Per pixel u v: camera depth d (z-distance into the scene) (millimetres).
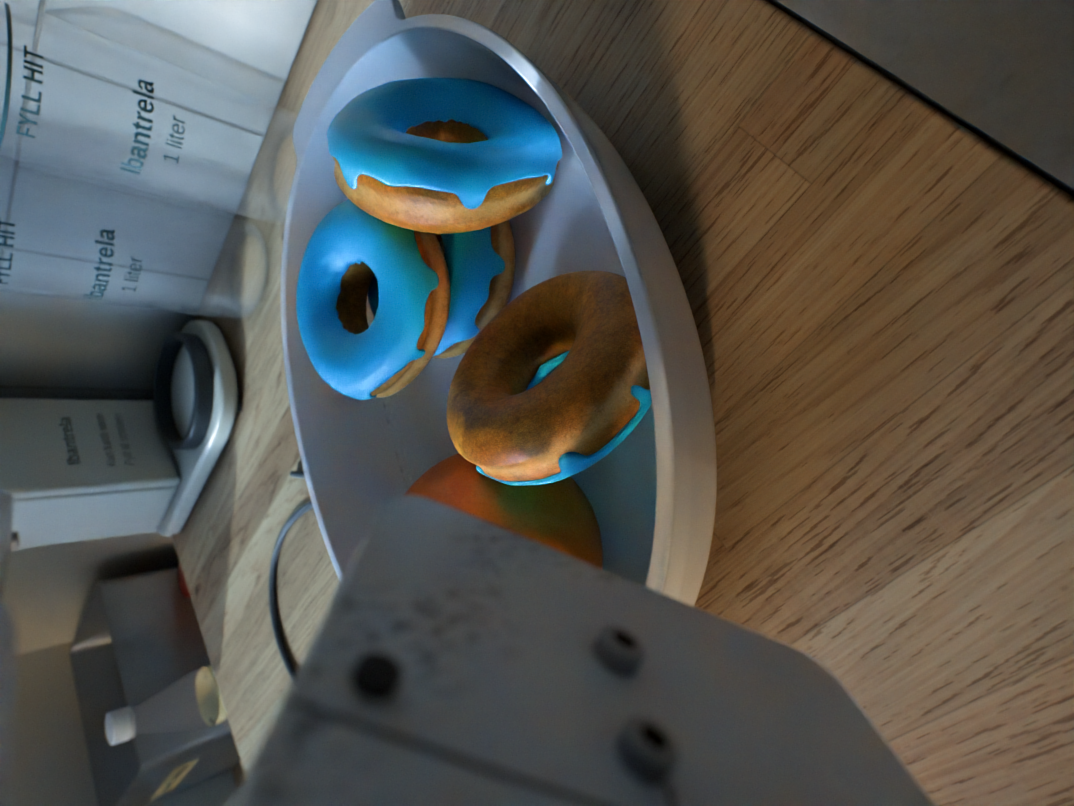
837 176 210
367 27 284
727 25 236
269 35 435
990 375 183
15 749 802
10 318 492
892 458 200
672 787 57
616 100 270
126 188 463
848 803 67
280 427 475
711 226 241
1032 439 176
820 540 215
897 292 199
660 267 207
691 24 246
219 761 820
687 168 247
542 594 80
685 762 62
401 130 254
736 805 59
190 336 524
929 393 193
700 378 210
